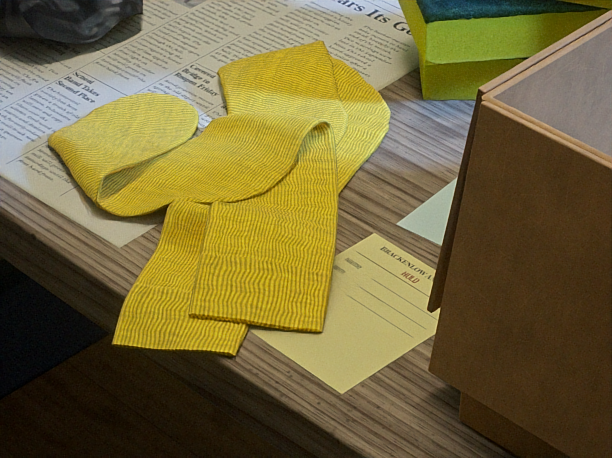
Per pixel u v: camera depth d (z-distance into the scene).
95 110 1.132
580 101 0.859
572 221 0.773
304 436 0.921
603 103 0.876
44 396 1.990
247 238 0.993
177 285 0.986
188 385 0.982
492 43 1.112
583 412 0.796
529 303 0.802
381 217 1.048
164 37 1.212
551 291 0.791
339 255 1.018
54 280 1.041
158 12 1.240
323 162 1.079
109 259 1.014
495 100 0.795
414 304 0.983
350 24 1.227
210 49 1.200
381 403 0.918
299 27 1.223
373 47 1.203
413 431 0.901
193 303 0.968
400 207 1.056
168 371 0.991
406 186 1.074
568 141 0.770
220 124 1.106
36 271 1.052
